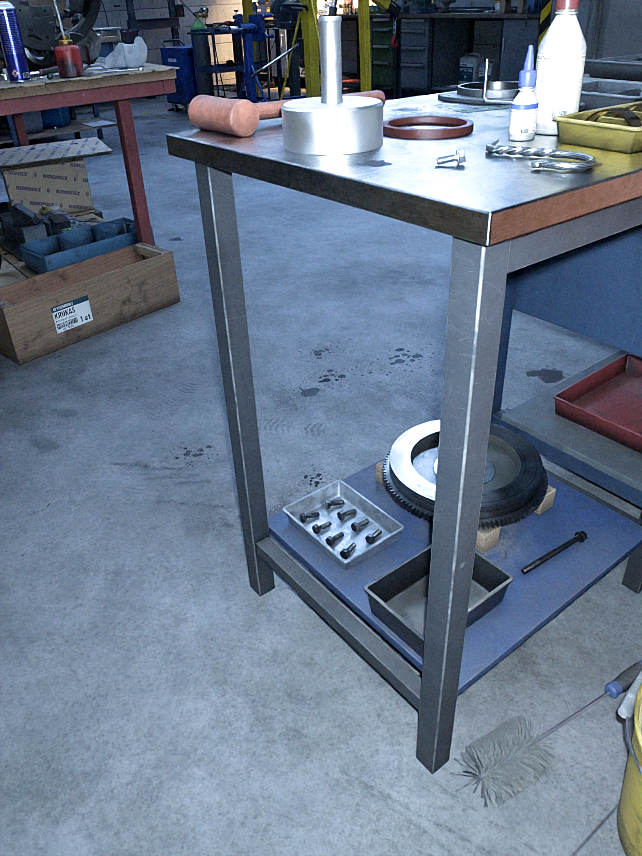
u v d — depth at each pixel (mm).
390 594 1159
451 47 7472
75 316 2455
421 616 1129
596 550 1248
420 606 1148
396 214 649
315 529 1305
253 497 1272
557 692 1187
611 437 1512
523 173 676
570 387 1625
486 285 629
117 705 1198
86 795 1058
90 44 2393
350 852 974
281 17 7090
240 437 1191
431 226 619
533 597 1158
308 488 1711
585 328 1398
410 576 1178
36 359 2394
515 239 644
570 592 1164
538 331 2435
